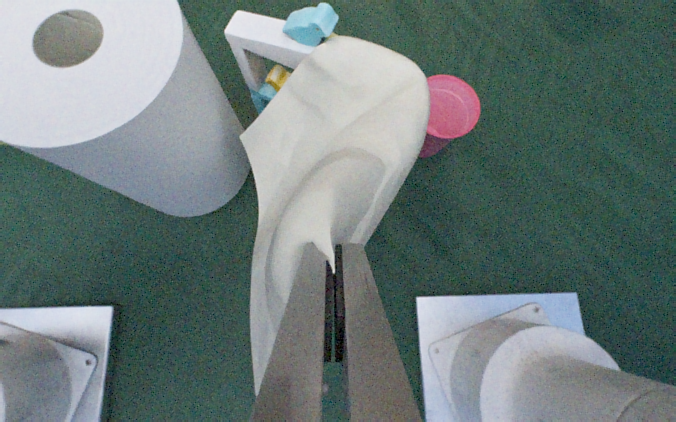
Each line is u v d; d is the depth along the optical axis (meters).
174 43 0.209
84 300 0.363
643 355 0.358
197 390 0.344
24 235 0.379
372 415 0.056
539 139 0.416
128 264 0.373
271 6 0.457
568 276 0.377
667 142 0.418
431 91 0.360
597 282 0.375
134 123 0.201
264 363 0.159
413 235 0.385
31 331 0.341
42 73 0.202
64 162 0.216
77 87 0.200
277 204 0.254
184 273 0.371
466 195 0.397
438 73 0.436
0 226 0.381
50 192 0.391
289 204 0.139
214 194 0.351
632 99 0.431
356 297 0.084
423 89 0.195
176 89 0.213
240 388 0.345
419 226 0.388
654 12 0.464
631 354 0.358
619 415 0.174
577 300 0.356
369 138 0.155
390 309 0.365
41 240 0.378
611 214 0.394
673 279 0.377
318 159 0.160
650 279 0.377
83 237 0.379
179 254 0.376
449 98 0.365
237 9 0.455
